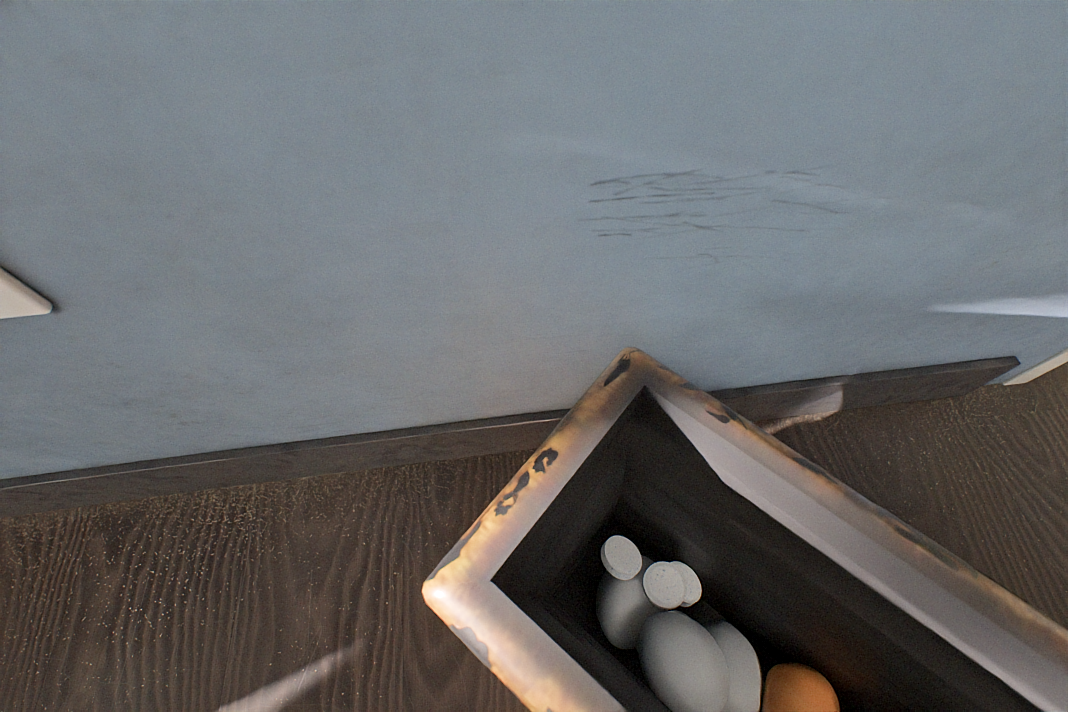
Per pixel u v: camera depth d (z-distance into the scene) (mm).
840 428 648
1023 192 343
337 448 554
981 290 453
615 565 419
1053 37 245
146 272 304
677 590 411
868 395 624
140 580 565
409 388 479
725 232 340
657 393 332
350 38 205
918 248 384
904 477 616
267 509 603
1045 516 592
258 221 281
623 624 415
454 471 624
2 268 287
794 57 237
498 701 505
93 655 530
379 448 570
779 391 577
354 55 211
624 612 416
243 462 554
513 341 429
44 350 357
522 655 259
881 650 340
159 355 380
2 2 180
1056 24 239
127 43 197
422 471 625
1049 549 574
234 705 506
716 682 365
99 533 592
